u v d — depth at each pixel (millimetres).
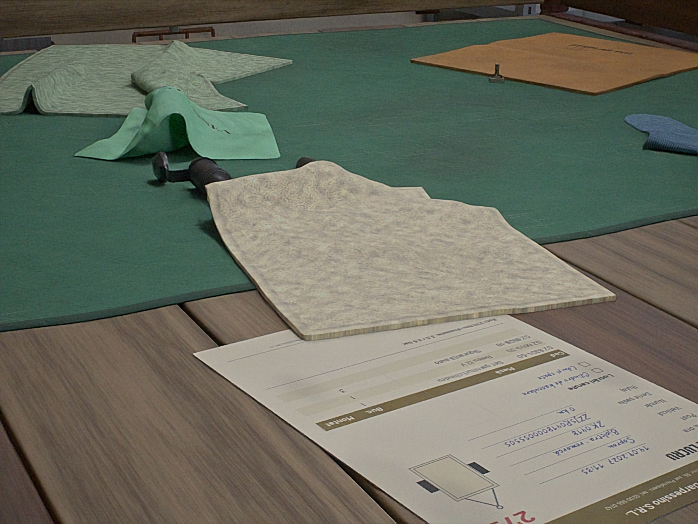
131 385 730
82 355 770
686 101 1500
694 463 646
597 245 984
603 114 1425
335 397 716
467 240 971
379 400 713
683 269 933
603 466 642
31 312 831
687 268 935
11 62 1683
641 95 1529
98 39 2966
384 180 1150
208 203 1074
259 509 600
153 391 723
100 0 1806
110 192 1103
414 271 909
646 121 1383
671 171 1193
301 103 1458
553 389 729
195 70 1618
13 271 907
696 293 885
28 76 1574
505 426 684
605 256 959
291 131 1326
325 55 1759
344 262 917
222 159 1214
